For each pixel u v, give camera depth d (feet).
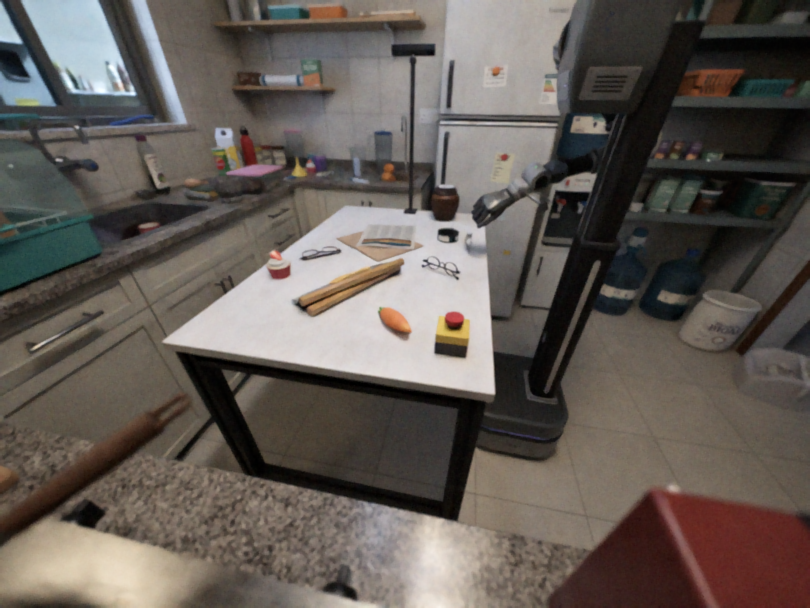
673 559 0.587
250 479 1.568
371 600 1.189
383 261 3.335
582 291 3.078
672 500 0.646
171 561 1.057
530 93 4.497
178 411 0.910
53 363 2.552
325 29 5.890
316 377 2.129
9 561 1.052
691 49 2.040
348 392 5.100
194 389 4.031
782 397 4.865
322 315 2.461
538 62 4.292
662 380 5.412
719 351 6.006
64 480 0.789
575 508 3.658
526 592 1.215
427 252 3.556
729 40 4.818
